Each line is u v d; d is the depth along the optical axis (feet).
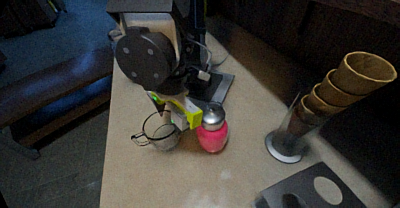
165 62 0.536
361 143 1.226
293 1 1.897
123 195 1.023
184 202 0.979
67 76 4.732
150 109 1.558
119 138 1.330
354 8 0.678
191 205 0.967
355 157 1.150
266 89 1.714
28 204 3.584
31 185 3.895
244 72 1.966
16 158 4.422
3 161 4.349
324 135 1.284
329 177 0.768
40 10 10.880
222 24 3.212
